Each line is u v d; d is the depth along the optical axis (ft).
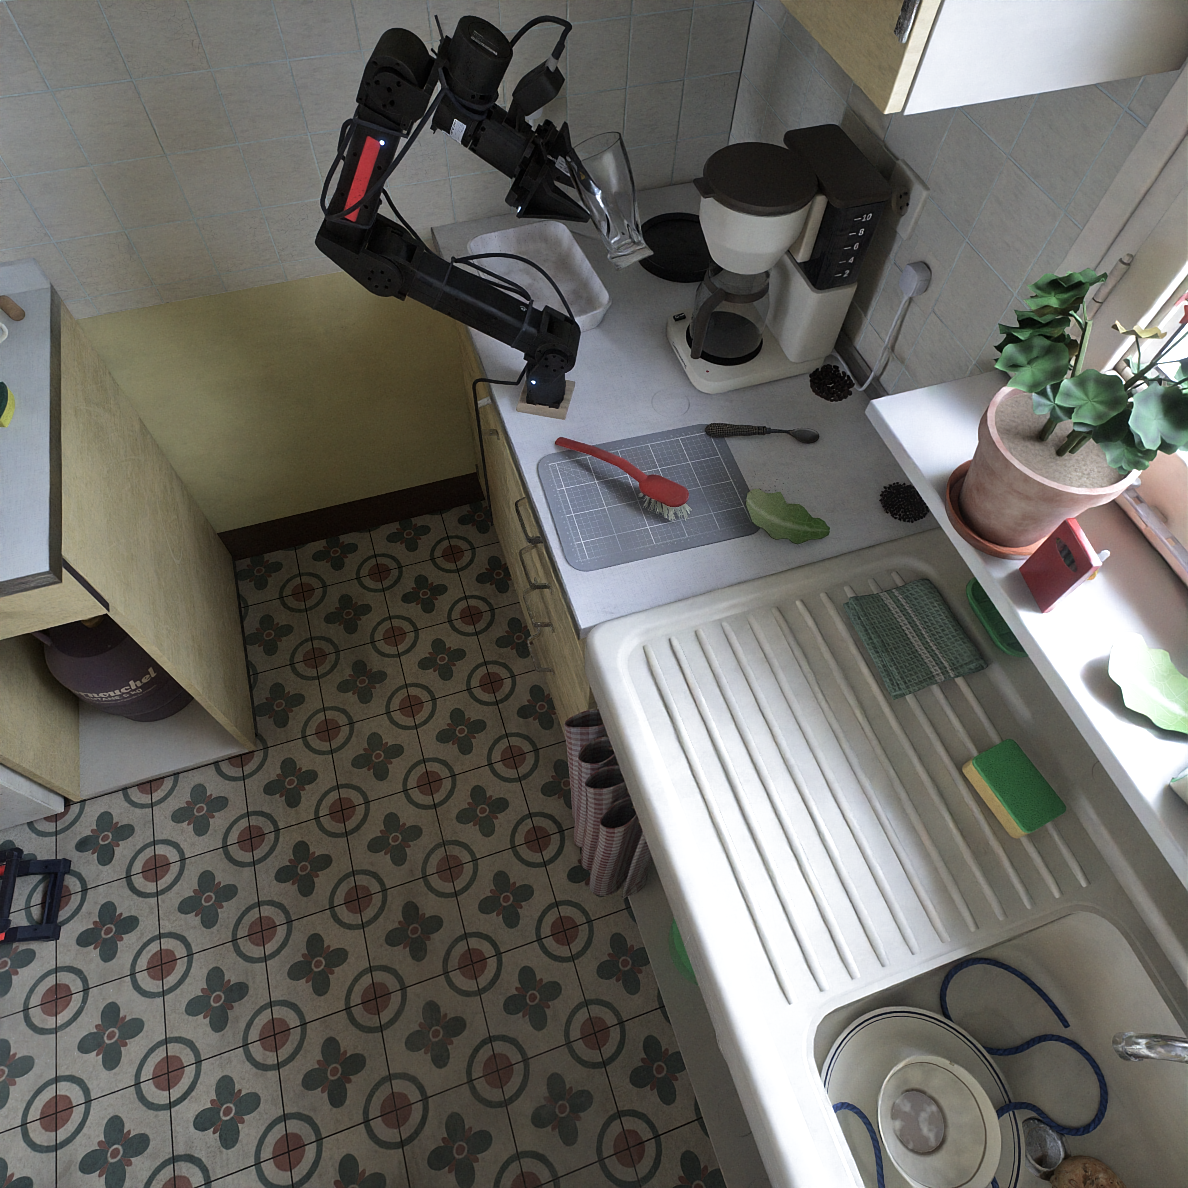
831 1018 3.237
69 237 4.251
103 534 4.172
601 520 3.780
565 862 5.708
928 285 3.653
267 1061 5.024
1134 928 2.935
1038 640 2.663
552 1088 5.004
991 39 2.083
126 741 5.886
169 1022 5.114
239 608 6.594
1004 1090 3.082
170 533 5.301
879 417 3.171
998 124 3.050
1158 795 2.403
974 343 3.473
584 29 4.223
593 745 3.933
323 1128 4.857
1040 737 3.274
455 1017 5.185
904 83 2.115
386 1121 4.886
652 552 3.697
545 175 2.896
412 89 2.778
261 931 5.406
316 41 3.870
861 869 3.008
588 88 4.489
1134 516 2.718
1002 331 2.409
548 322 3.751
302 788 5.912
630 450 4.008
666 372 4.311
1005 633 3.483
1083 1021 3.216
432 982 5.285
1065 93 2.750
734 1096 4.688
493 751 6.109
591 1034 5.163
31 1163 4.719
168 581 4.995
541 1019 5.197
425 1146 4.829
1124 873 3.017
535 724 6.233
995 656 3.442
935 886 2.986
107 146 3.952
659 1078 5.052
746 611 3.566
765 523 3.745
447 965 5.340
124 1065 4.986
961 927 2.915
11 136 3.788
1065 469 2.524
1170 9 2.185
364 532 7.099
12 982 5.198
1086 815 3.128
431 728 6.186
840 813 3.115
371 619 6.655
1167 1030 2.830
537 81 2.724
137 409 5.287
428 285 3.541
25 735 5.195
